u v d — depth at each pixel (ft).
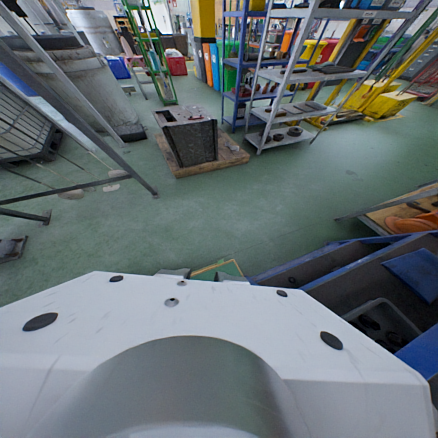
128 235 3.774
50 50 4.579
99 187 4.823
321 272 2.434
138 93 10.792
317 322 0.171
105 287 0.192
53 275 3.176
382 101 7.825
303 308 0.200
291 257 3.464
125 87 9.955
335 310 1.347
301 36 2.743
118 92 6.357
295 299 0.225
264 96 5.946
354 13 2.682
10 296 2.932
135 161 5.709
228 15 4.052
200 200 4.520
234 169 5.463
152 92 10.966
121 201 4.466
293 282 2.324
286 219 4.120
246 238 3.752
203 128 3.648
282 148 6.381
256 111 4.976
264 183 5.013
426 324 1.290
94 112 4.822
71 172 5.273
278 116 4.693
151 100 9.910
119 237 3.737
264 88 5.957
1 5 2.752
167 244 3.634
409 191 4.810
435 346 0.580
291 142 5.996
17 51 4.423
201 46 10.247
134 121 7.625
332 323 0.172
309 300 0.228
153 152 6.101
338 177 5.239
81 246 3.582
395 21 13.959
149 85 12.083
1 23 8.191
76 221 4.017
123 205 4.372
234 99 5.693
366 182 5.091
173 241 3.684
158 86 8.195
